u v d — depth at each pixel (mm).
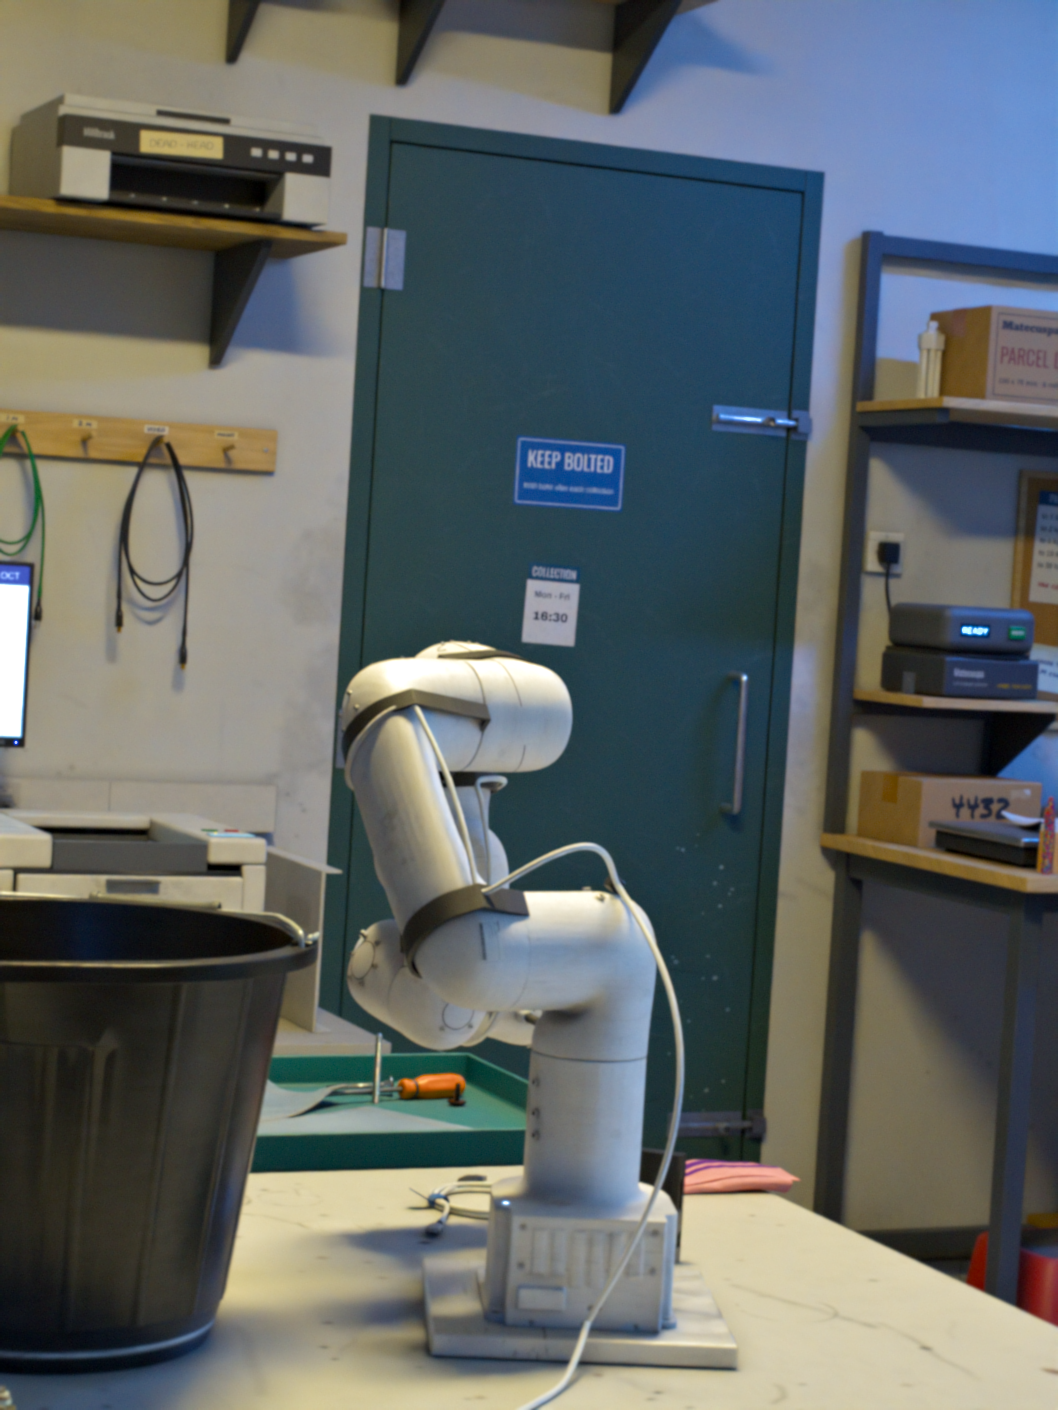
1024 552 5359
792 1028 5239
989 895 4753
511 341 4929
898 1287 2124
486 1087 2906
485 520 4931
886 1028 5318
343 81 4780
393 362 4846
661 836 5105
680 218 5040
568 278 4963
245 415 4751
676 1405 1782
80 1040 1719
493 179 4896
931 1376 1885
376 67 4802
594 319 4988
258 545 4775
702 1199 2389
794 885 5221
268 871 4562
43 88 4582
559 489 4982
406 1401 1756
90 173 4288
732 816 5159
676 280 5045
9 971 1682
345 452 4825
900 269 5224
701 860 5140
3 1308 1747
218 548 4748
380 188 4816
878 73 5180
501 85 4892
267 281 4751
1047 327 4988
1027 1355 1953
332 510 4822
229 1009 1775
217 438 4718
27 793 4615
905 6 5193
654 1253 1888
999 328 4954
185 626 4679
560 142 4940
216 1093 1782
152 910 2003
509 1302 1883
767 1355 1912
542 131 4928
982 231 5288
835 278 5172
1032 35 5302
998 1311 2070
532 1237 1882
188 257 4695
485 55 4877
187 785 4720
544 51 4920
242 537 4763
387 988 2125
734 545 5125
